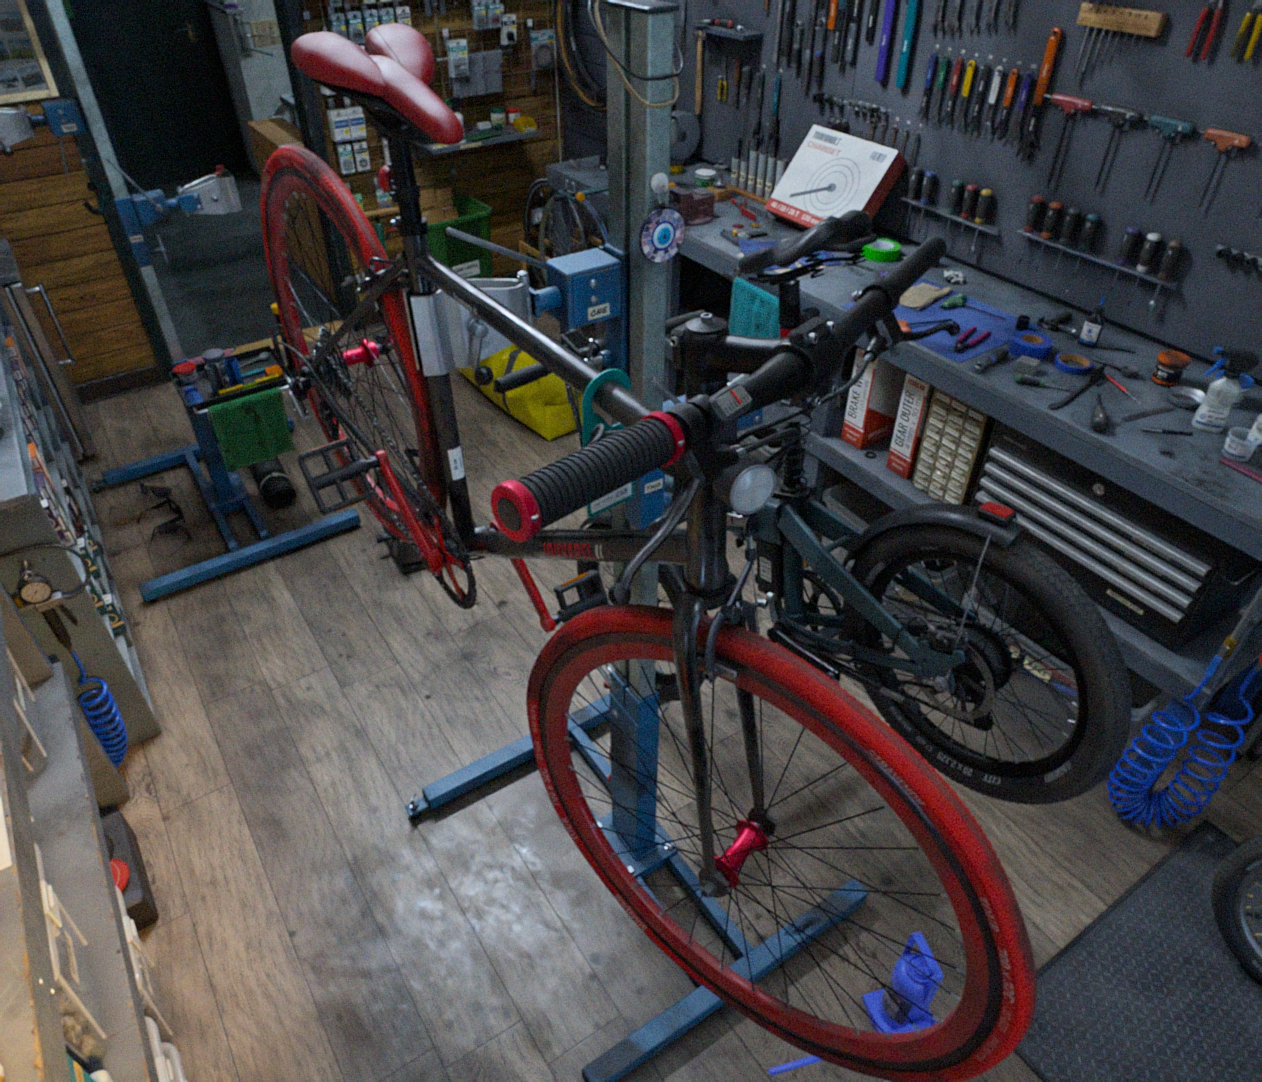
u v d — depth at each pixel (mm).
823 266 2846
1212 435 2052
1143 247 2309
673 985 1979
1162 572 2073
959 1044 920
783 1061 1853
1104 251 2439
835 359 638
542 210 4776
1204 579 2014
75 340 3862
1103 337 2452
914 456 2680
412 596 2988
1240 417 2116
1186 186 2201
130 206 2615
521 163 4604
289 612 2929
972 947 834
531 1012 1933
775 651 820
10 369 2458
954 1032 919
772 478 707
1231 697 2526
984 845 767
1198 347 2320
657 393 1344
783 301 1455
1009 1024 842
